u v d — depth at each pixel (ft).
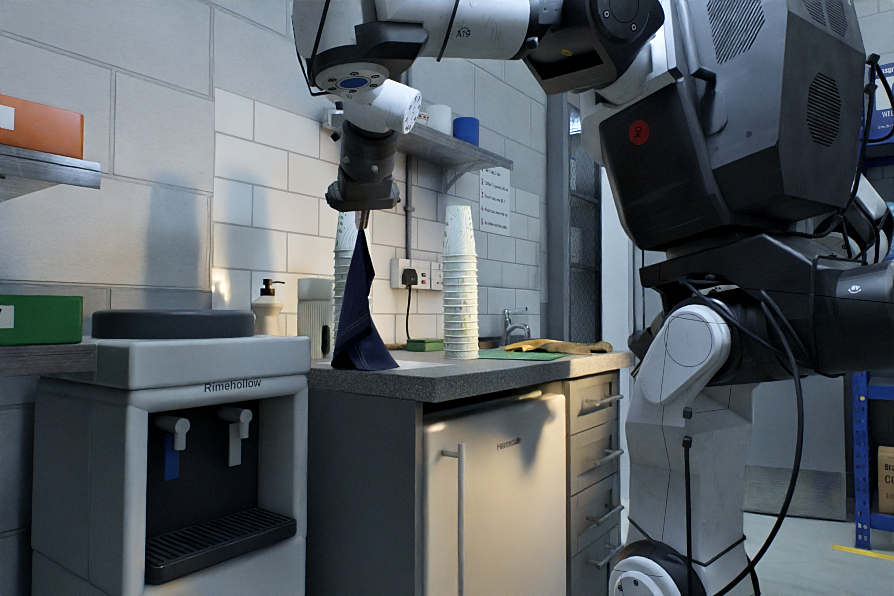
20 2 3.417
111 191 3.793
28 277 3.422
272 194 4.766
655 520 2.673
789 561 8.076
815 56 2.237
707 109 2.343
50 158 2.382
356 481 3.413
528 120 8.119
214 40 4.388
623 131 2.579
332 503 3.524
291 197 4.915
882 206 2.926
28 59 3.443
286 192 4.876
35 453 3.222
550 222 8.477
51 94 3.533
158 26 4.056
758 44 2.188
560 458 4.485
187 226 4.194
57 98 3.558
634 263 10.975
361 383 3.413
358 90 2.180
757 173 2.212
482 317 7.128
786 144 2.158
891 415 9.741
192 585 2.839
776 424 9.958
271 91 4.781
